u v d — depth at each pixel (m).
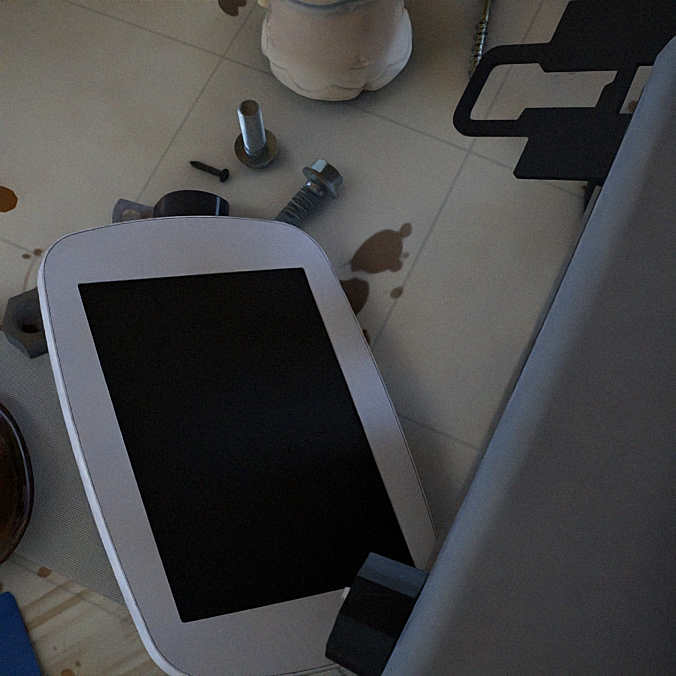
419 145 0.731
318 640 0.567
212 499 0.578
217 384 0.609
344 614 0.352
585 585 0.333
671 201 0.371
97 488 0.553
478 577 0.335
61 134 0.744
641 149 0.378
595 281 0.363
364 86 0.727
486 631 0.330
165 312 0.615
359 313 0.697
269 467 0.600
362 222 0.716
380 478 0.626
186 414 0.593
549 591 0.333
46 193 0.730
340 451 0.623
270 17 0.708
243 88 0.749
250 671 0.544
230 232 0.654
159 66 0.758
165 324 0.611
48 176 0.734
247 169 0.730
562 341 0.358
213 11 0.770
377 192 0.722
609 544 0.336
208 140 0.738
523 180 0.721
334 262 0.708
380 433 0.637
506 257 0.705
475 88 0.682
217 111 0.745
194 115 0.744
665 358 0.354
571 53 0.652
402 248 0.709
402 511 0.621
